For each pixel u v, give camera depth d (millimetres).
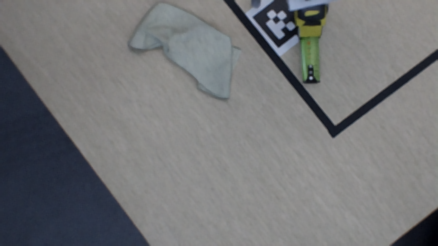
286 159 1889
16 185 2722
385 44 1937
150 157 1883
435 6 1955
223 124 1898
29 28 1923
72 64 1912
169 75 1913
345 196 1879
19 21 1925
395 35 1941
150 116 1897
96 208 2716
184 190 1873
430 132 1907
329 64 1926
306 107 1909
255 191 1876
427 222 2735
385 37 1940
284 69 1922
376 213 1875
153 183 1873
